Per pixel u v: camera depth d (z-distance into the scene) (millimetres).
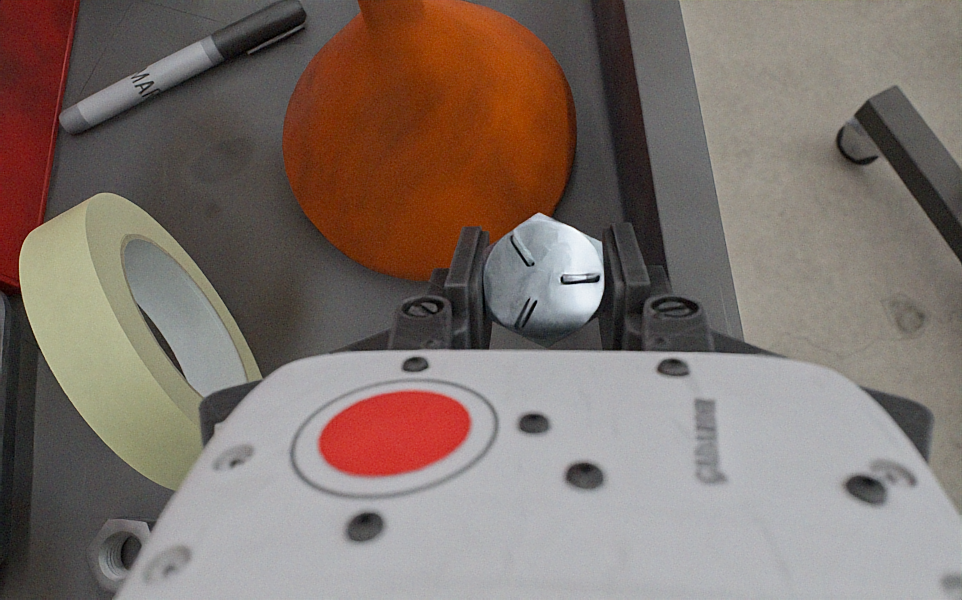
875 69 1153
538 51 306
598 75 333
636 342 140
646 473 78
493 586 64
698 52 1188
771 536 69
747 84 1166
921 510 74
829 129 1135
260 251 328
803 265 1085
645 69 264
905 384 1028
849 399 94
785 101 1153
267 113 345
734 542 69
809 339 1057
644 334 128
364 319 315
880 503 74
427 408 93
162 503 303
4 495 297
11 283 316
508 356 110
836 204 1103
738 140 1144
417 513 74
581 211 319
